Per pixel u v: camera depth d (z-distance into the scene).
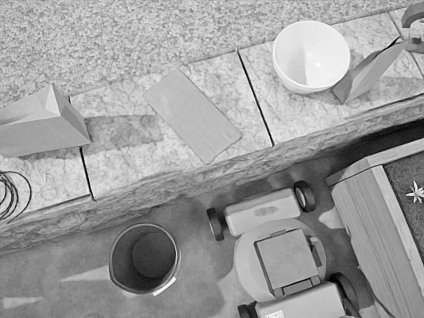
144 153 0.837
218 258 1.350
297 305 1.119
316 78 0.872
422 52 0.902
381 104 0.871
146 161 0.833
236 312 1.300
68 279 1.330
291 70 0.883
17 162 0.831
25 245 1.251
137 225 1.174
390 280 1.115
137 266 1.337
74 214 1.033
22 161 0.832
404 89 0.882
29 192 0.813
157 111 0.860
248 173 1.261
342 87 0.845
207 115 0.858
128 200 0.994
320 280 1.093
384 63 0.737
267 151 0.980
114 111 0.864
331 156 1.455
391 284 1.115
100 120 0.858
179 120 0.855
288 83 0.777
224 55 0.907
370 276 1.265
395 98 0.876
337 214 1.393
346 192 1.254
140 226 1.190
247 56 0.904
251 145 0.842
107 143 0.843
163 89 0.875
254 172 1.266
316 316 1.110
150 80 0.887
